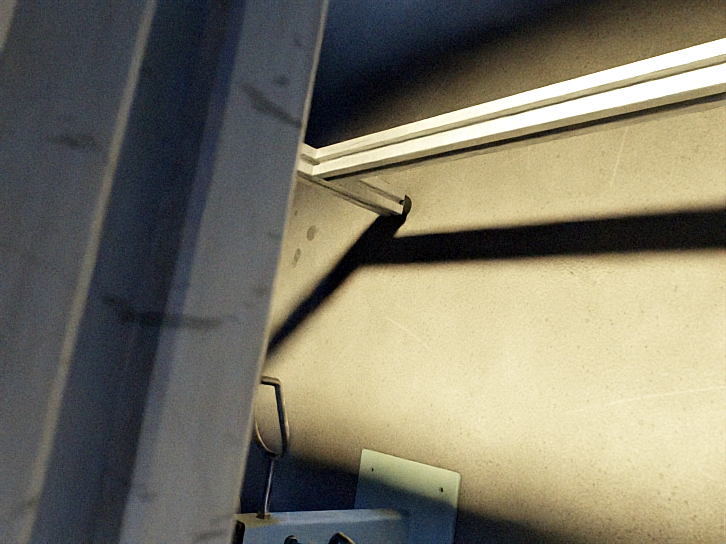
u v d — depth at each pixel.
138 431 0.077
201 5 0.093
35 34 0.068
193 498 0.079
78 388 0.079
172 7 0.090
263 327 0.088
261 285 0.088
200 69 0.090
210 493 0.081
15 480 0.065
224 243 0.084
